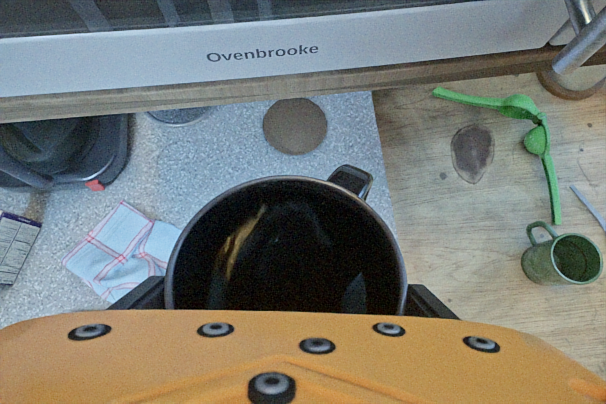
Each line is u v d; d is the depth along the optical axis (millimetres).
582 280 632
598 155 773
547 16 231
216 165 582
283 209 170
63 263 522
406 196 738
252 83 266
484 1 213
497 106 771
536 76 815
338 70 270
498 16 225
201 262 158
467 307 688
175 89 263
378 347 61
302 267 214
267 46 222
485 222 730
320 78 270
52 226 550
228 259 182
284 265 213
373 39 228
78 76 228
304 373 52
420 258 708
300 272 218
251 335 63
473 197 742
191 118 573
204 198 568
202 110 605
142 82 240
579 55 194
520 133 780
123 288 502
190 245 142
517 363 60
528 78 813
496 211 736
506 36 244
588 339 682
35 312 520
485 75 295
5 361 54
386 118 779
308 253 201
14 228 502
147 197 566
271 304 241
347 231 168
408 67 273
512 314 688
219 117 603
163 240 543
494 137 776
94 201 561
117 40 204
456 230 724
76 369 52
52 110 268
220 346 59
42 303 524
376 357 58
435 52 249
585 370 61
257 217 170
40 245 543
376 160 593
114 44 207
